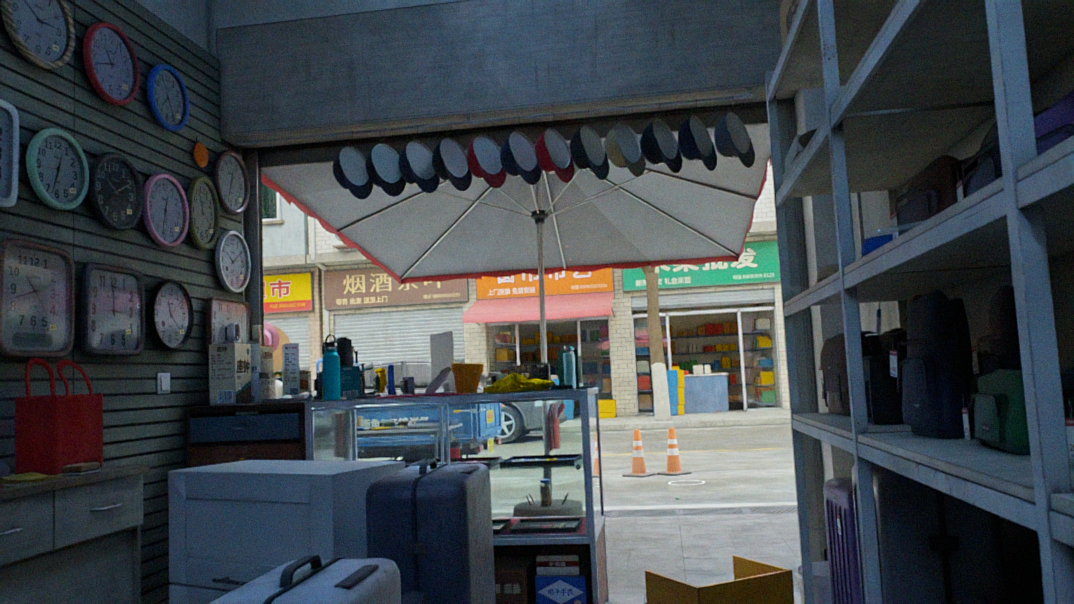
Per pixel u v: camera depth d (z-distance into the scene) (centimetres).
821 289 218.4
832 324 357.5
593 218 671.5
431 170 396.8
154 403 340.4
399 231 652.2
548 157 377.7
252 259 423.3
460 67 391.9
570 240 700.6
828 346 266.5
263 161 429.1
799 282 383.0
